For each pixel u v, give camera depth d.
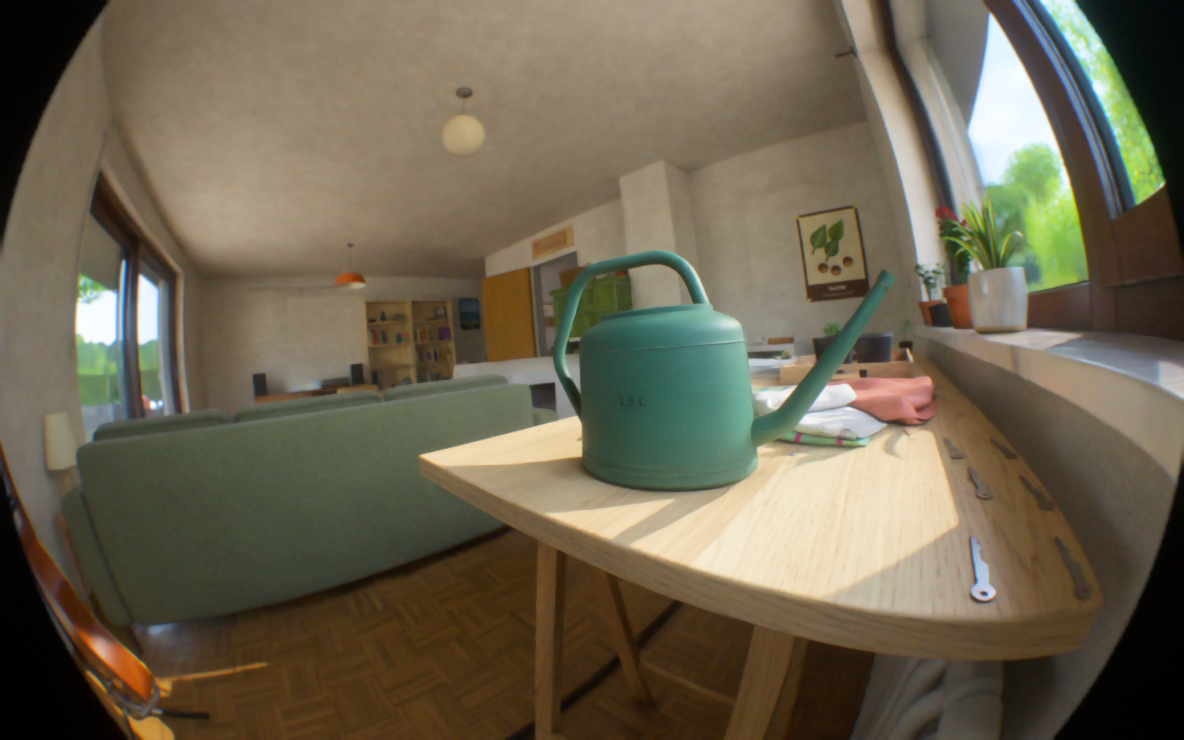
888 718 0.160
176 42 0.551
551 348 6.347
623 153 2.778
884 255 2.144
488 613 1.069
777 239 2.709
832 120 2.118
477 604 1.118
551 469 0.357
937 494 0.176
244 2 0.625
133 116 0.717
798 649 0.347
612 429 0.297
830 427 0.313
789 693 0.371
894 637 0.098
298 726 0.451
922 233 1.125
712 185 3.040
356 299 5.549
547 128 2.313
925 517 0.157
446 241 4.581
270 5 0.725
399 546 1.132
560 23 1.343
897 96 1.061
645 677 0.617
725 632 0.884
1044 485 0.170
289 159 1.928
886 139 1.270
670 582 0.180
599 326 0.317
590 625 0.999
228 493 0.742
